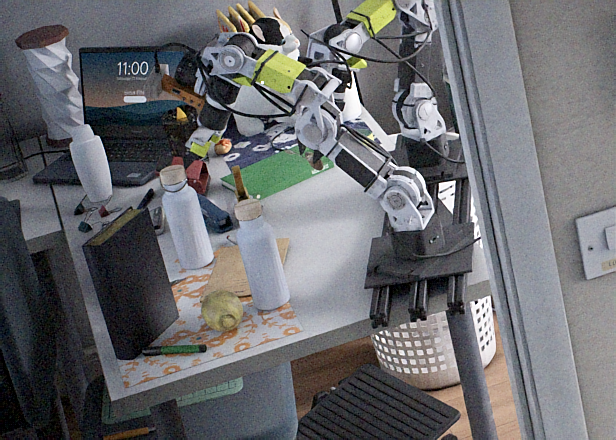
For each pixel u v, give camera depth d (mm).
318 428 4165
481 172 2145
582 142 2144
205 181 3870
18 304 3378
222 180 3848
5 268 3335
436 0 2058
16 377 3303
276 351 3144
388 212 3234
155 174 3796
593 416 2296
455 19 2043
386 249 3346
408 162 3662
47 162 4189
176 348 3174
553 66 2093
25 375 3310
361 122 4068
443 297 3224
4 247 3372
